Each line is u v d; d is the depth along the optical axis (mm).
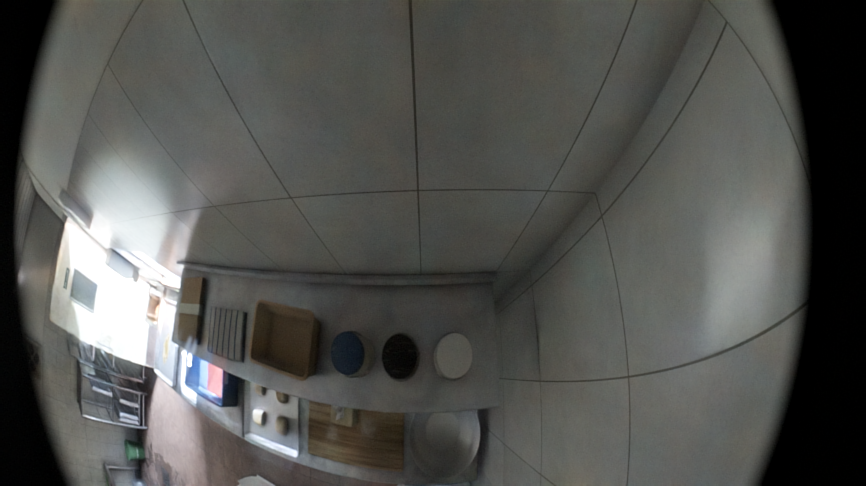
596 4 108
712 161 79
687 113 105
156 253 582
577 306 347
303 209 346
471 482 1027
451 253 475
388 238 423
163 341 1054
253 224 383
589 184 285
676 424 92
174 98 151
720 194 72
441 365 424
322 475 1475
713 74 57
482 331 549
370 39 158
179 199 303
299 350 543
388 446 918
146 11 66
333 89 191
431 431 955
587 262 324
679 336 120
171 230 408
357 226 389
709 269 87
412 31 154
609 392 229
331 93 194
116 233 444
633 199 212
